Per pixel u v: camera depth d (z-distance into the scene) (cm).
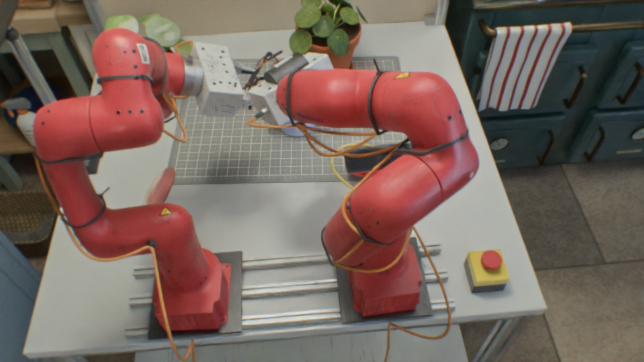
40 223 218.6
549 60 168.1
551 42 162.7
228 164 128.6
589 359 182.2
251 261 110.8
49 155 70.8
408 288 97.4
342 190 123.7
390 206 62.1
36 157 72.5
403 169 63.9
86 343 102.2
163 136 134.9
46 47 174.4
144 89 71.1
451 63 150.4
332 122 72.6
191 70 95.2
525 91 178.4
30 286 165.2
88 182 78.9
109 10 150.5
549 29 159.2
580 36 173.2
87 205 78.4
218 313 99.9
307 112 74.2
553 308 193.8
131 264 112.6
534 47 164.3
